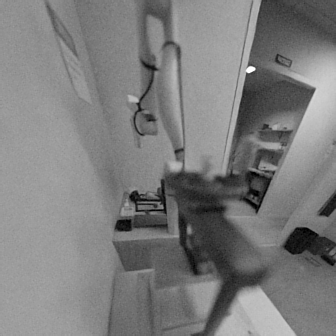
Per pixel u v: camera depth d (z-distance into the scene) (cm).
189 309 55.0
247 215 361.0
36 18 32.7
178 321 47.8
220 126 112.8
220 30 79.6
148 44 40.5
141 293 57.6
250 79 325.5
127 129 99.4
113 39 72.7
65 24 49.4
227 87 97.6
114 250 69.7
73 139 43.2
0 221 18.6
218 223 22.1
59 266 28.9
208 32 79.0
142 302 54.7
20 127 24.0
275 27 152.1
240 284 17.1
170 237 75.7
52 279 26.4
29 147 25.4
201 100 98.9
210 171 22.9
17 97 24.2
